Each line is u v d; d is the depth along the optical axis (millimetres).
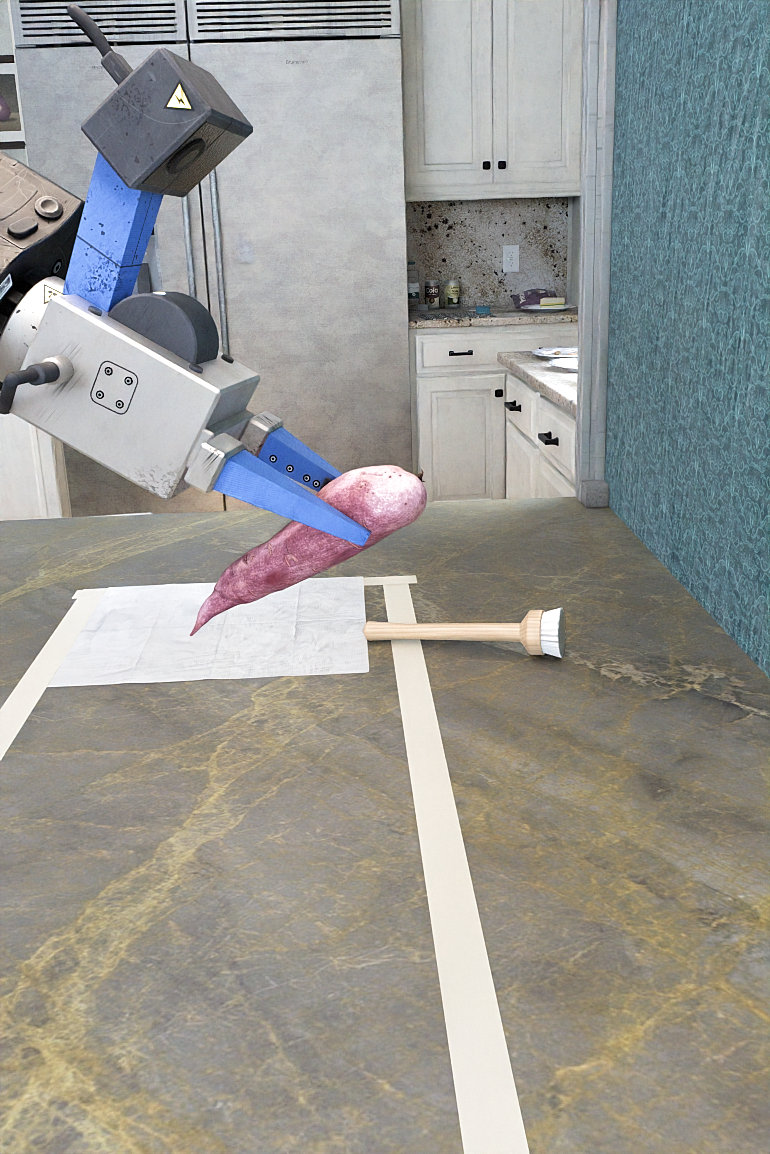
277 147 4041
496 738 985
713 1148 546
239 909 752
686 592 1341
